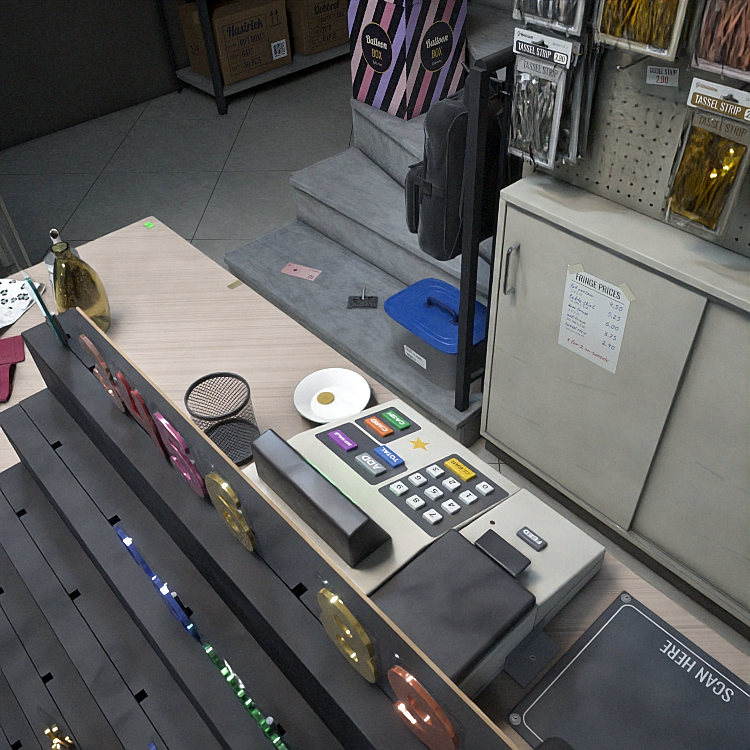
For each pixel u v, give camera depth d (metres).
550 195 1.481
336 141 3.632
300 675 0.412
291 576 0.430
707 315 1.296
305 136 3.688
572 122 1.342
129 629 0.549
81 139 3.769
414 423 0.910
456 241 1.662
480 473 0.847
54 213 3.216
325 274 2.538
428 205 1.636
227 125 3.823
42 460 0.593
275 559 0.439
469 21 2.687
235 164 3.492
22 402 0.644
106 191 3.345
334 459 0.815
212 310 1.177
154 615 0.487
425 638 0.653
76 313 0.628
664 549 1.705
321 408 0.992
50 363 0.581
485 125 1.459
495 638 0.653
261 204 3.201
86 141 3.749
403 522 0.748
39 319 1.178
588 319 1.500
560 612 0.767
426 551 0.720
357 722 0.367
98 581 0.580
